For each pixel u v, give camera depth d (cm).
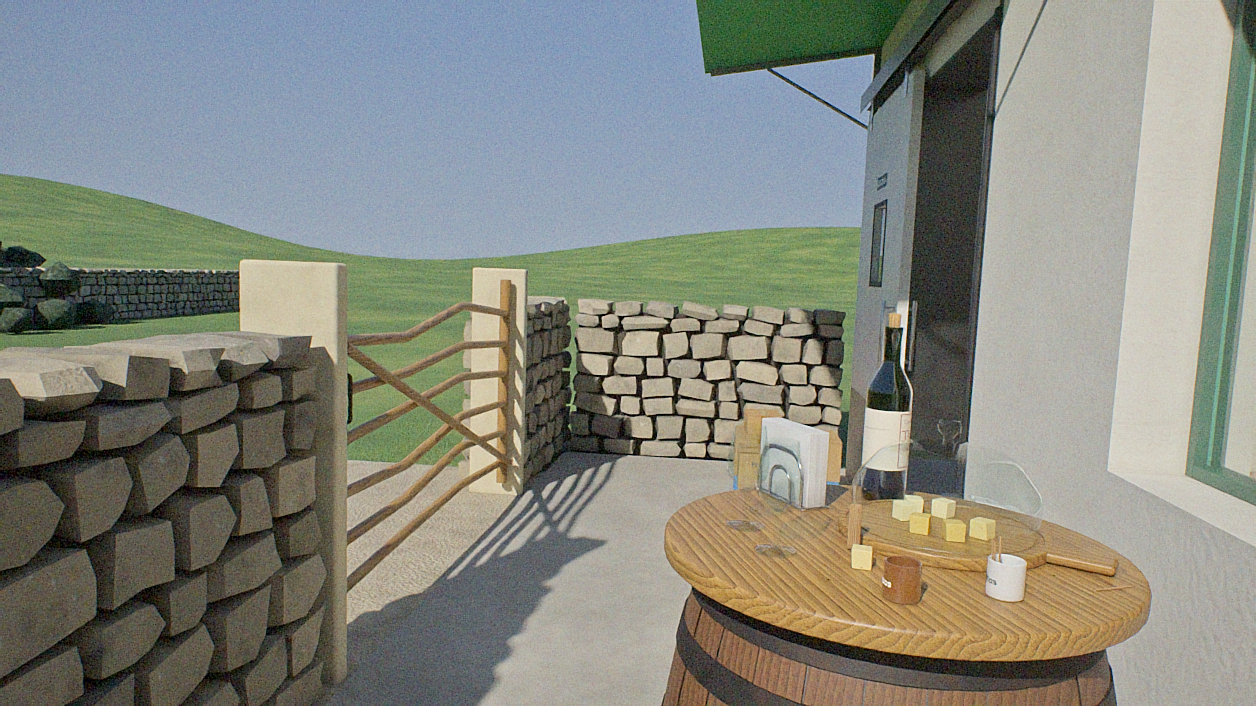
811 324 595.3
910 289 416.7
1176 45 181.5
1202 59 181.2
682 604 337.1
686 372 601.6
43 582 149.2
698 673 114.2
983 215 294.4
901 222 404.2
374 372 291.4
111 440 165.7
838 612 96.2
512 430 488.5
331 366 252.1
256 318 253.2
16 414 144.7
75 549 159.8
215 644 204.3
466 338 497.8
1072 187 219.8
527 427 517.0
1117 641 97.1
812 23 464.2
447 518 441.2
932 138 408.4
